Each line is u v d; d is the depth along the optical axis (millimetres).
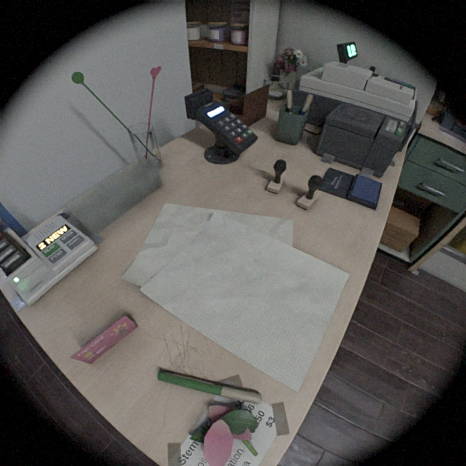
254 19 742
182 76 816
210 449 228
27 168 540
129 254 422
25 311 346
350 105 607
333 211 498
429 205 1493
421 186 1052
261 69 956
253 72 922
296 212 495
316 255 425
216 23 857
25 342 1131
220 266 407
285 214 491
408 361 1097
